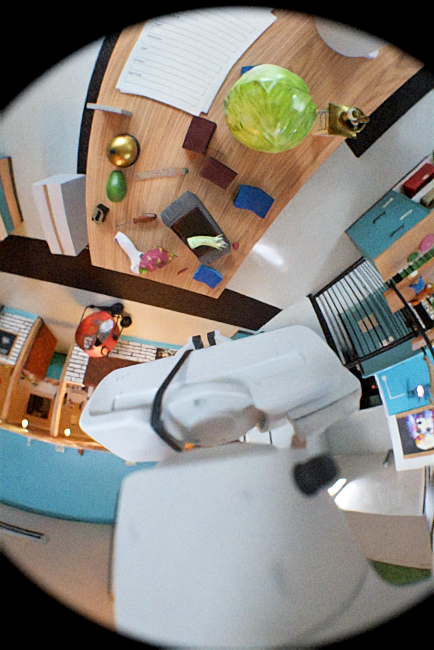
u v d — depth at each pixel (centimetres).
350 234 112.1
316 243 137.9
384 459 203.6
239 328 275.9
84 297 157.9
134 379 10.3
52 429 115.9
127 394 9.0
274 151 18.4
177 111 13.0
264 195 31.8
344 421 375.8
